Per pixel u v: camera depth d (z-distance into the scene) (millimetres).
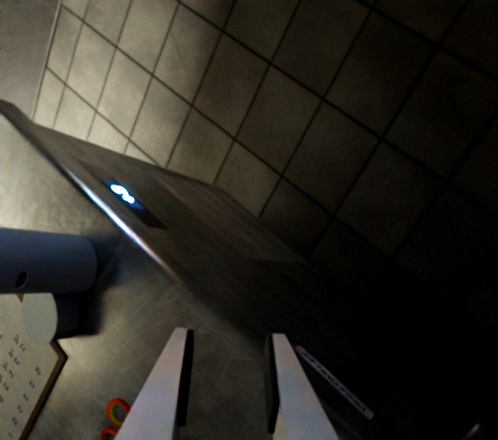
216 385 537
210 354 534
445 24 1052
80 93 1718
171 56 1471
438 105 1086
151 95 1540
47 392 720
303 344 634
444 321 1157
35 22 1660
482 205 1071
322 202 1279
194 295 538
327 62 1209
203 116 1443
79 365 671
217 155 1439
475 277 1103
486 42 1015
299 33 1236
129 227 583
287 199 1335
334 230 1273
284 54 1268
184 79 1459
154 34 1493
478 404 962
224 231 901
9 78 1714
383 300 1232
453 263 1124
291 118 1288
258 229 1121
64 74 1748
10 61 1679
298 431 115
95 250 612
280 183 1338
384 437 543
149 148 1582
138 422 117
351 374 651
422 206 1141
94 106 1690
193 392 558
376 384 680
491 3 999
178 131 1504
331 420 480
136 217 680
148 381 130
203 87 1426
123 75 1592
